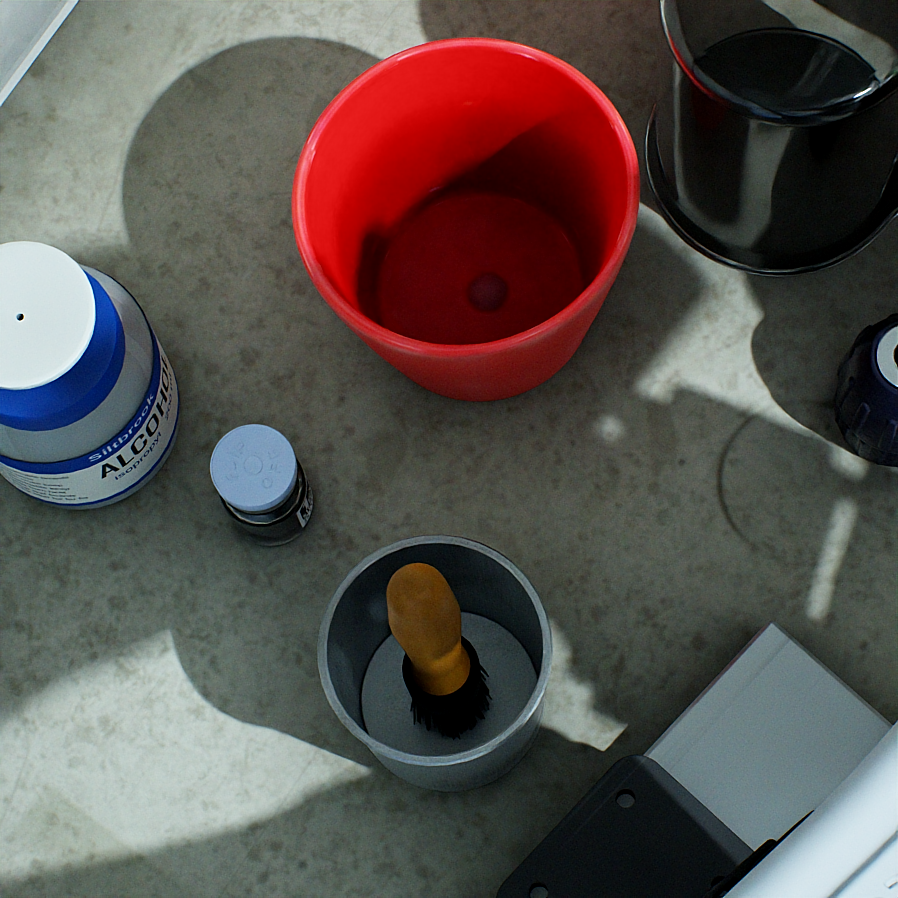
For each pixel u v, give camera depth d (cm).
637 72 94.0
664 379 90.6
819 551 88.5
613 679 87.6
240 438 85.7
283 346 91.8
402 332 90.9
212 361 91.8
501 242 91.5
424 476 90.1
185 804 87.3
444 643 75.9
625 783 83.7
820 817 46.2
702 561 88.6
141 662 88.8
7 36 93.6
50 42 95.8
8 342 81.4
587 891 82.8
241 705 88.1
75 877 86.8
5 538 90.4
